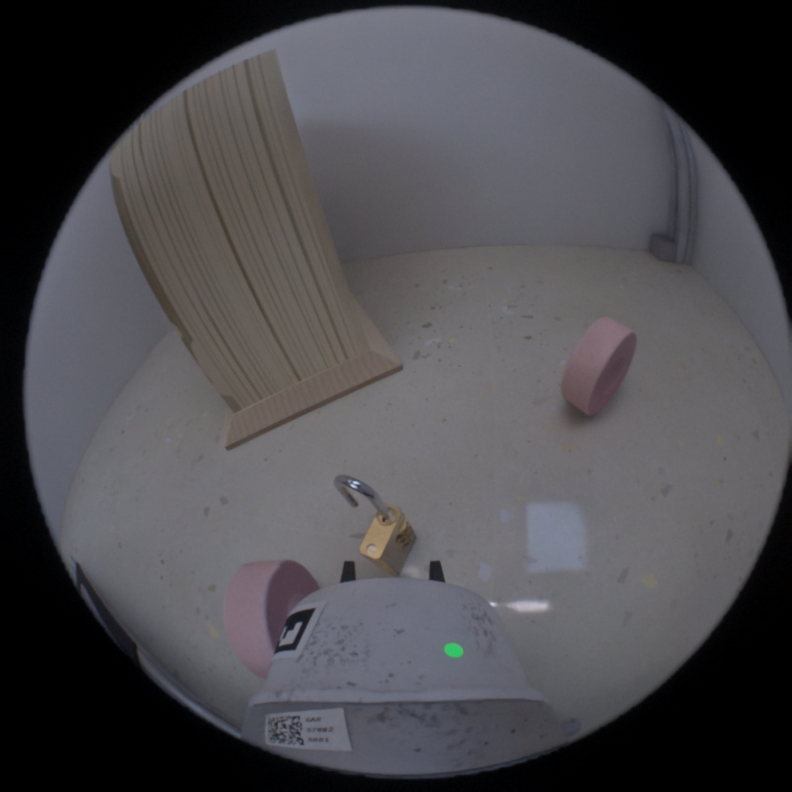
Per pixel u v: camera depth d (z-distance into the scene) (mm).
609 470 177
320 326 254
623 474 172
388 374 284
